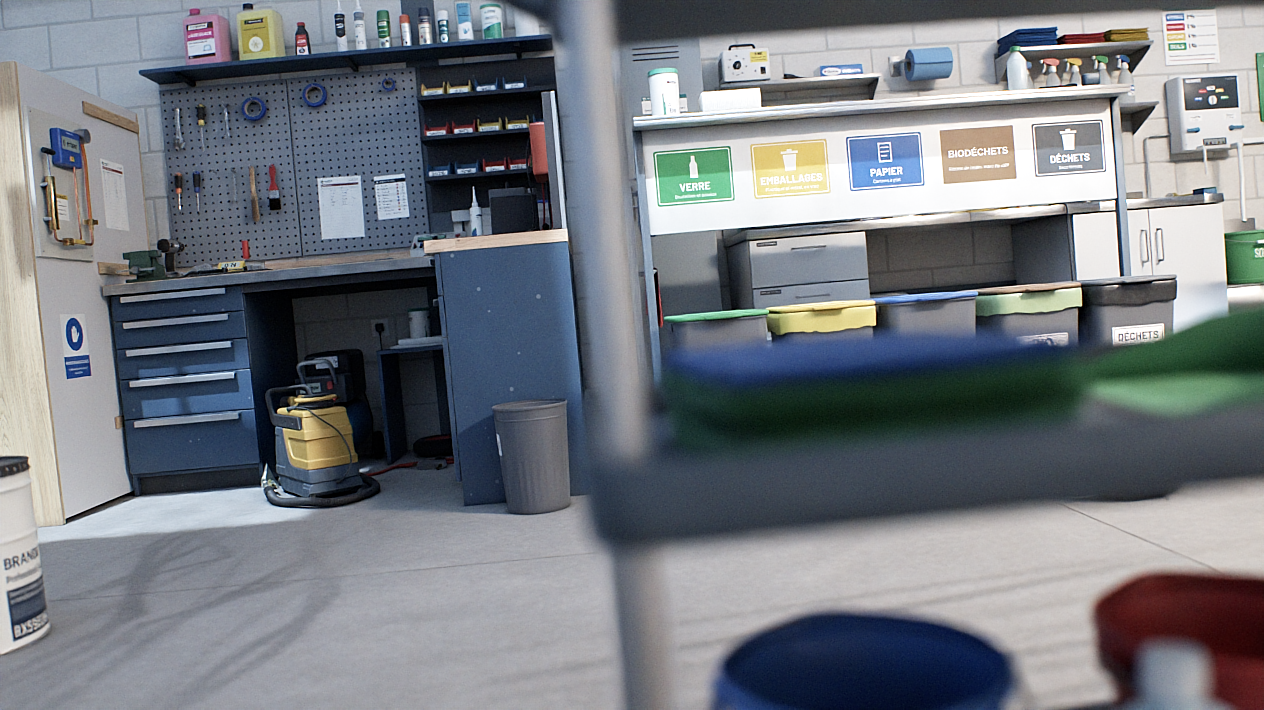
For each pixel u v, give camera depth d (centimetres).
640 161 328.1
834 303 301.8
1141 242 421.1
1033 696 140.4
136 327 391.7
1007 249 483.2
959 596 188.1
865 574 208.4
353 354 438.1
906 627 78.8
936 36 476.7
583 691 158.4
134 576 261.1
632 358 47.6
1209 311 424.1
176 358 396.4
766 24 84.8
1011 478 47.4
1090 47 457.2
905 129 332.9
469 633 192.5
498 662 175.0
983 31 477.7
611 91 47.1
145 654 194.1
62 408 353.7
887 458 47.0
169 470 398.3
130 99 458.9
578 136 47.2
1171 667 54.1
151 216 462.0
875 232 443.7
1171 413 47.8
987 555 213.6
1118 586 81.0
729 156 330.3
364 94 462.5
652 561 48.2
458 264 319.1
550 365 322.1
